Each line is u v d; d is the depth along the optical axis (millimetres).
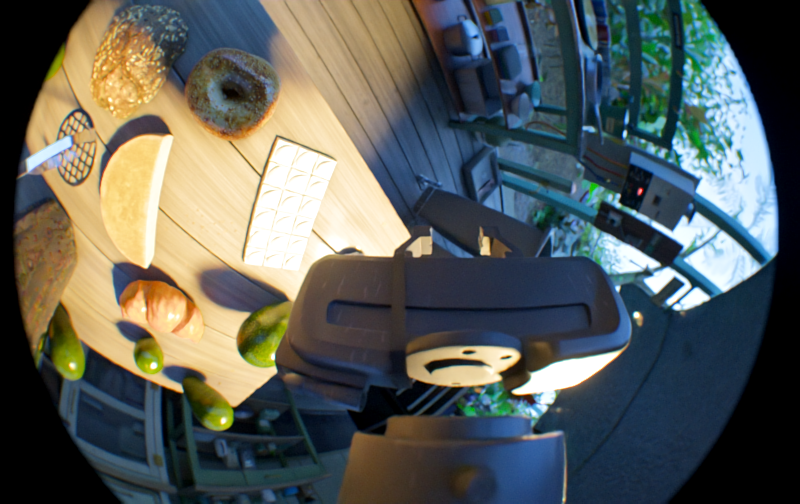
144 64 65
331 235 292
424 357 85
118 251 119
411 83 1052
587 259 109
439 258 132
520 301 98
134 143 92
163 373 188
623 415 663
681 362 436
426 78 1083
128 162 93
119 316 127
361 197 294
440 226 1123
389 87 999
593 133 704
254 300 260
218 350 248
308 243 277
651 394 542
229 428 1007
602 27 363
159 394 526
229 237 210
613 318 70
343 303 116
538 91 928
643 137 574
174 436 477
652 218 707
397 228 357
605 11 289
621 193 845
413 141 1238
